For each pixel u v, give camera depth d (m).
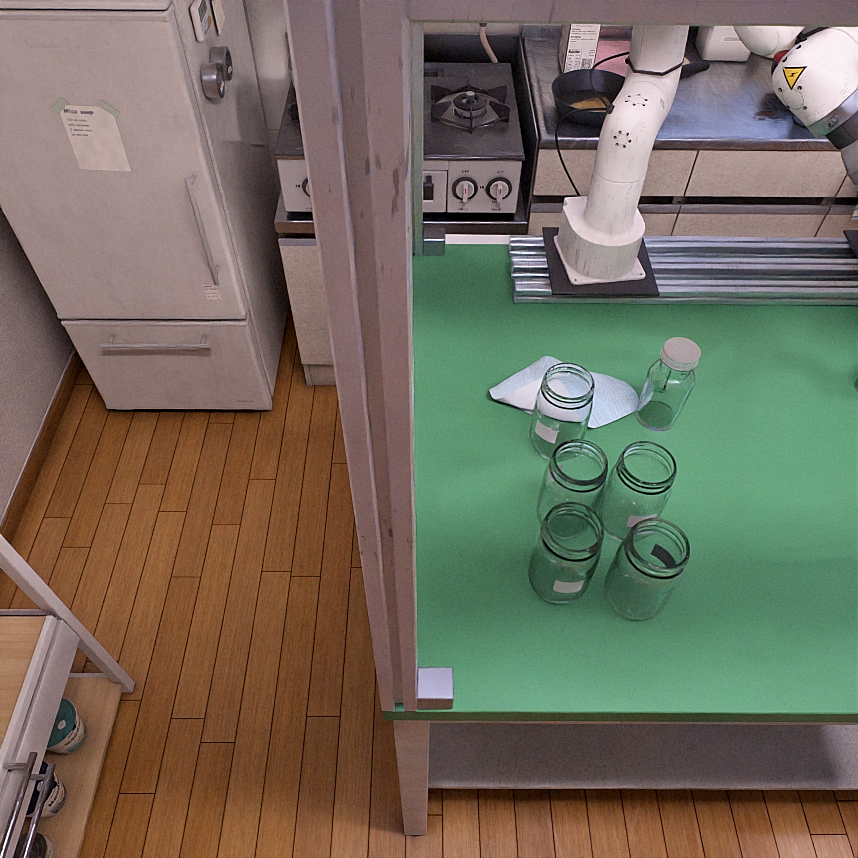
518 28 1.892
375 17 0.237
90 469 2.058
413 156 1.161
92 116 1.427
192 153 1.491
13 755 1.188
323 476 2.050
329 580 1.851
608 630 0.872
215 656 1.725
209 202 1.583
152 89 1.386
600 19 0.238
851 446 1.049
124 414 2.184
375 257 0.316
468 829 1.503
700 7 0.235
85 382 2.262
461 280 1.268
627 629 0.873
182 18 1.360
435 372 1.132
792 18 0.237
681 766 1.365
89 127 1.445
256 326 1.970
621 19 0.238
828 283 1.226
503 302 1.234
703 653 0.855
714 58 1.822
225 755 1.588
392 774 1.567
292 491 2.018
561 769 1.359
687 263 1.263
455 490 0.995
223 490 2.018
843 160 0.917
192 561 1.880
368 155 0.286
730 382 1.124
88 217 1.612
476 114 1.729
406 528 0.495
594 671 0.841
